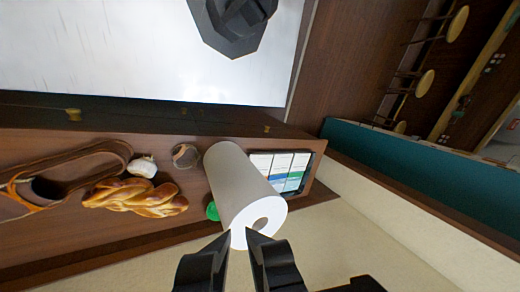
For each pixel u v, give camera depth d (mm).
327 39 1468
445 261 586
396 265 587
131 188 333
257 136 563
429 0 1968
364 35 1675
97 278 375
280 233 611
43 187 319
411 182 1178
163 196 365
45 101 464
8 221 325
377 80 2132
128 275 393
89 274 379
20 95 466
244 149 543
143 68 359
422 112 2341
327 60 1571
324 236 643
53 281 350
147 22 332
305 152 710
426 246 630
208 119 683
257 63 482
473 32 1943
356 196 873
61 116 390
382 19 1708
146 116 540
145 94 380
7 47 265
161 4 331
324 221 726
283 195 735
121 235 455
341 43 1569
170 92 403
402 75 2398
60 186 332
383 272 549
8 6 250
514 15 1589
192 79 415
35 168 285
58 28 282
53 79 303
